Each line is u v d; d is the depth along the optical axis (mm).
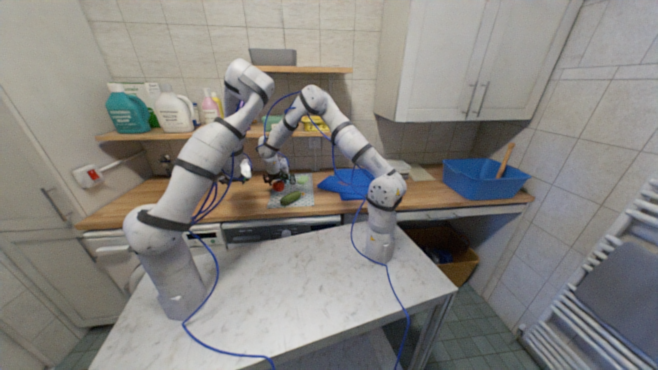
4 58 734
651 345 721
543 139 1114
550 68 1028
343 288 646
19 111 765
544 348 1081
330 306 594
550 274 1112
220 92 1227
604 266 825
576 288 934
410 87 990
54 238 989
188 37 1095
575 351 1023
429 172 1471
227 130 483
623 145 836
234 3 1055
